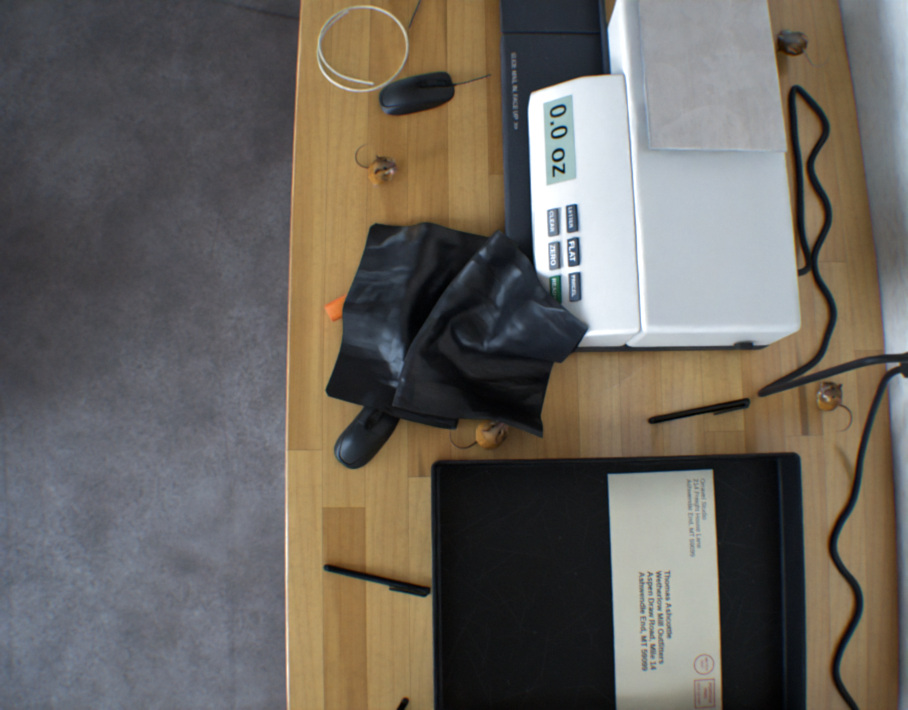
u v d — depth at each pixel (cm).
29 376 174.4
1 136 183.5
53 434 172.4
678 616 79.6
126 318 176.5
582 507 81.5
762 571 80.5
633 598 79.9
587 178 76.4
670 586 80.1
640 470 82.1
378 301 82.6
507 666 79.1
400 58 89.4
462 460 77.7
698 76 75.4
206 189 181.1
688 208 74.8
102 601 166.9
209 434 172.6
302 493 82.1
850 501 81.4
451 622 79.7
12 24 188.3
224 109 184.1
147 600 167.0
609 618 79.8
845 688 78.4
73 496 170.4
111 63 186.2
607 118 76.9
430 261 82.8
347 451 81.2
